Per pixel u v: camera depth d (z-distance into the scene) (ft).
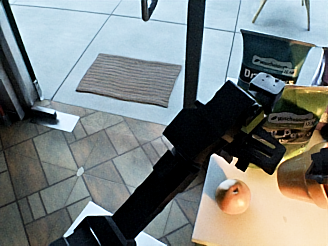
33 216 4.937
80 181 5.362
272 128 2.354
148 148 5.781
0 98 5.974
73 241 1.471
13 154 5.770
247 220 2.483
